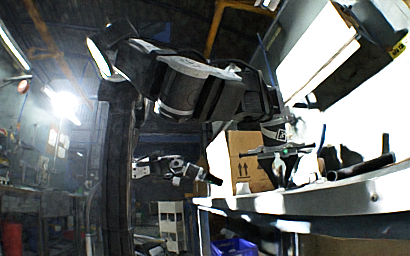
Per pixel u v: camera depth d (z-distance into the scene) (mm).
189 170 702
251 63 2116
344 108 877
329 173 365
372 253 561
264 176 903
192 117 286
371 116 698
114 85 404
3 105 1197
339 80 901
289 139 1414
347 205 133
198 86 247
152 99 272
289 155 383
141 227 4595
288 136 1320
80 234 1806
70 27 3729
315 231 196
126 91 402
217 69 281
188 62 253
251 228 1993
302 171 746
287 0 1300
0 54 1032
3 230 742
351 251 694
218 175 1033
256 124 2002
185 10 4171
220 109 286
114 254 307
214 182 694
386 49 566
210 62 302
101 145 5126
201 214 1123
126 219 343
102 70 380
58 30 3813
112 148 392
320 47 778
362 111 751
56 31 3838
